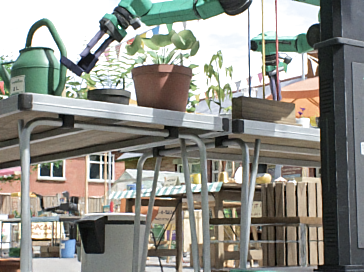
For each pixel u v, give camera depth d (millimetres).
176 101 2261
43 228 17323
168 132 2243
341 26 2093
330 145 2054
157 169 2874
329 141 2058
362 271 1995
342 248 1999
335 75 2062
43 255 13442
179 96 2268
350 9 2119
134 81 2304
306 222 3851
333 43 2070
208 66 3056
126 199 6630
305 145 2909
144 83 2261
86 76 2760
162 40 2240
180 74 2265
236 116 2464
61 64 2161
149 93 2253
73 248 12988
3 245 16731
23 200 1929
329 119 2064
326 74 2086
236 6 2068
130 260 2936
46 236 17338
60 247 12699
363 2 2152
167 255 6819
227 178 5739
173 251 6864
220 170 17283
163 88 2246
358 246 2009
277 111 2543
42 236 17285
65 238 21166
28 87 2179
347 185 2018
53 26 2216
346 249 1997
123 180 20779
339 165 2029
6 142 2735
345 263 1993
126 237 2937
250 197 2408
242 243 2340
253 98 2481
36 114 2166
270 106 2525
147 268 8431
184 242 12902
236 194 5776
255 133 2368
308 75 23621
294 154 3222
